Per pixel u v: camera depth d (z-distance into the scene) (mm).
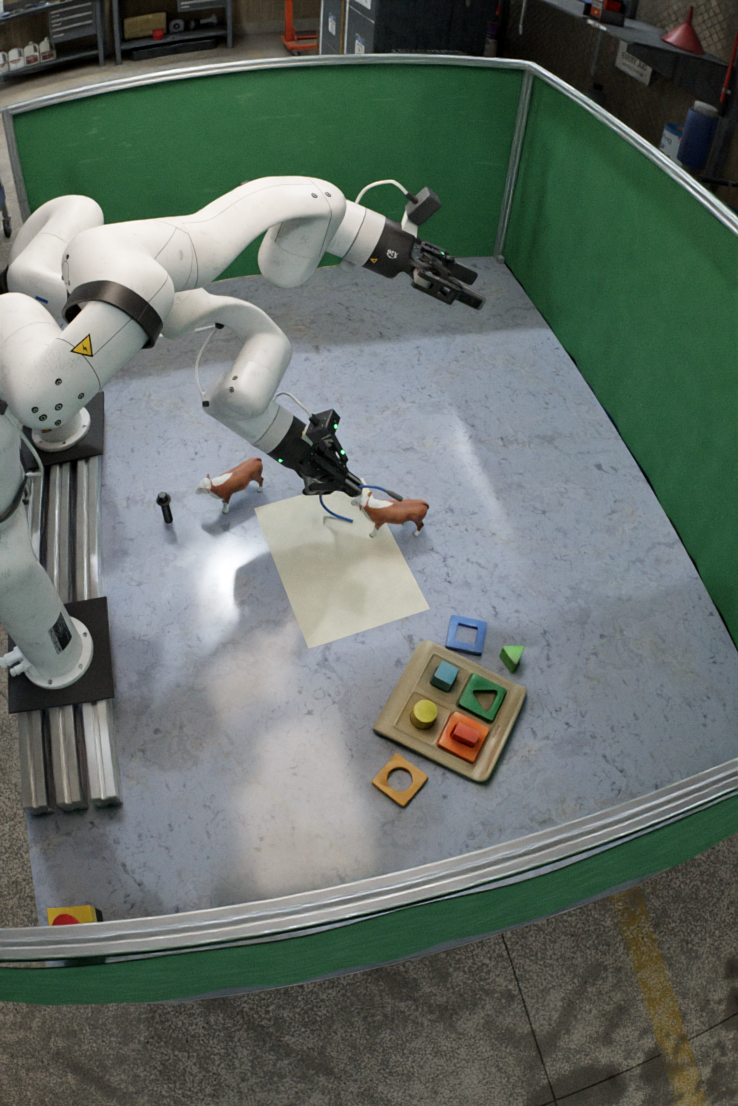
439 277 911
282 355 1026
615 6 1617
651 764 1040
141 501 1282
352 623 1162
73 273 608
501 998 1512
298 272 812
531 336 1636
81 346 588
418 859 946
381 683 1104
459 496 1330
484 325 1647
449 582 1219
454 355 1570
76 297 589
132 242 621
